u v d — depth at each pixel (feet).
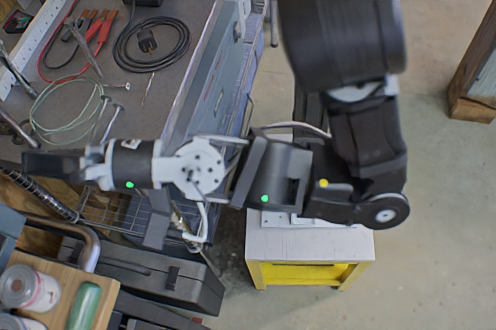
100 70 2.110
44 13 2.390
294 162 1.336
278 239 3.068
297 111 2.066
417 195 4.762
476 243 4.377
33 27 2.321
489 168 4.849
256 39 4.759
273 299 4.294
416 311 4.072
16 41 2.431
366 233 3.027
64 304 1.440
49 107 2.093
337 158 1.398
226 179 4.868
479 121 5.190
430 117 5.325
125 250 3.406
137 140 1.332
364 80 1.108
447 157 4.988
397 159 1.209
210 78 3.363
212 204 4.358
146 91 2.061
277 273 3.962
